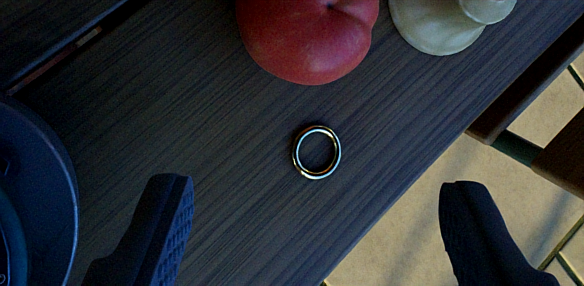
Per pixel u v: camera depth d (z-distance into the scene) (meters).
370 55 0.398
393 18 0.402
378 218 0.397
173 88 0.352
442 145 0.415
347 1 0.312
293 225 0.375
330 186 0.385
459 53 0.422
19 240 0.232
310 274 0.378
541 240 1.378
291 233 0.375
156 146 0.348
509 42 0.437
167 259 0.135
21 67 0.325
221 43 0.363
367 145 0.395
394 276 1.250
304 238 0.377
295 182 0.377
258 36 0.312
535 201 1.378
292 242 0.375
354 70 0.394
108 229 0.338
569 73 1.424
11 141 0.280
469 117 0.423
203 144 0.357
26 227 0.241
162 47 0.350
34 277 0.281
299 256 0.376
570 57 0.485
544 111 1.396
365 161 0.394
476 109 0.425
